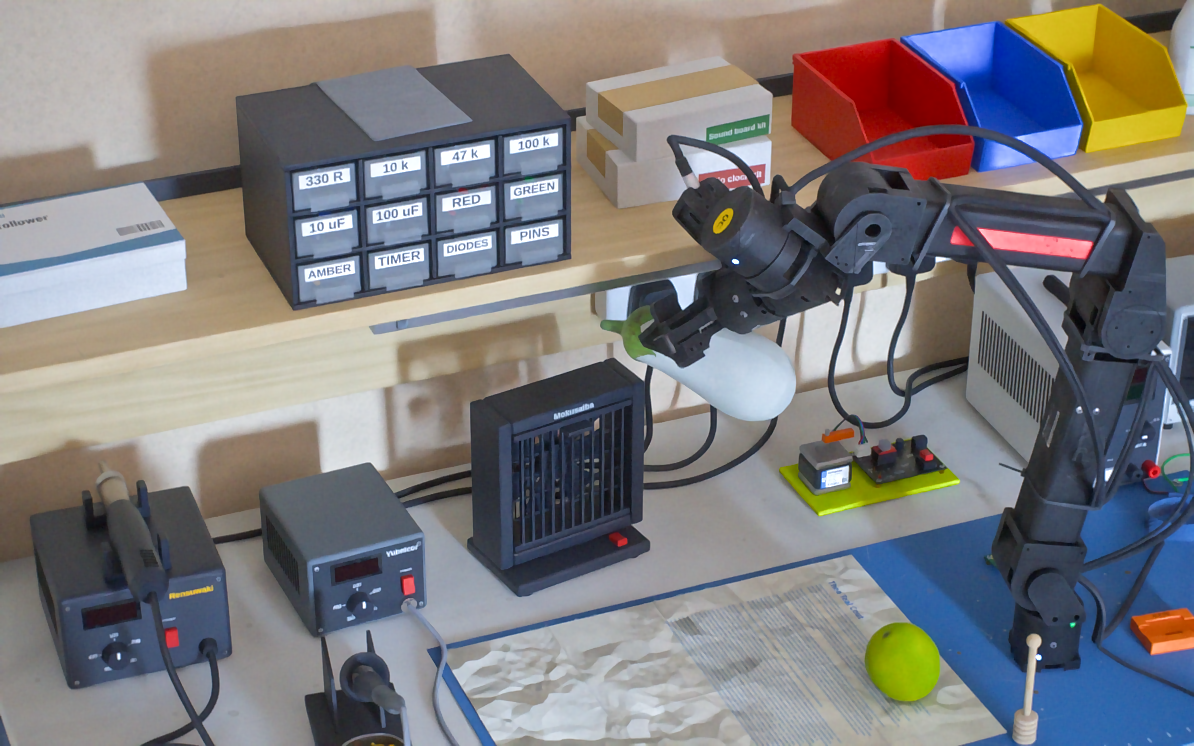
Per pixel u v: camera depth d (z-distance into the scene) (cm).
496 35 242.5
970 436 267.4
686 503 256.2
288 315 213.2
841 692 229.1
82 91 229.1
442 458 263.7
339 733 221.6
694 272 228.5
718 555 248.3
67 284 211.8
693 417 270.4
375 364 250.2
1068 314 218.4
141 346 208.6
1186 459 263.7
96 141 231.9
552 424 236.7
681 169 213.1
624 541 246.1
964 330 282.6
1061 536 224.3
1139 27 265.3
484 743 222.8
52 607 228.5
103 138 232.0
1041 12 265.8
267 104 217.3
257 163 215.7
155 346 208.8
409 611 237.7
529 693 228.8
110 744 222.8
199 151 236.3
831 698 228.3
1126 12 270.1
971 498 257.2
